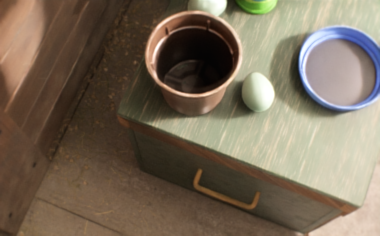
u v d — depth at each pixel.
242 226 1.553
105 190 1.581
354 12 1.150
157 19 1.752
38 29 1.237
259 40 1.125
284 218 1.417
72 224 1.549
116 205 1.568
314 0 1.157
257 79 1.040
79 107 1.658
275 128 1.067
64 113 1.627
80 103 1.662
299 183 1.036
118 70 1.697
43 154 1.521
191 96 0.916
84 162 1.605
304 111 1.079
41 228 1.543
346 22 1.142
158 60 1.014
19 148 1.335
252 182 1.195
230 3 1.151
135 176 1.595
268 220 1.524
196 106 1.005
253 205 1.244
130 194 1.578
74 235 1.539
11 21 1.095
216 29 0.989
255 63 1.109
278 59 1.113
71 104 1.660
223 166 1.164
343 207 1.071
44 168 1.569
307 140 1.061
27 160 1.416
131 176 1.594
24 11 1.134
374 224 1.557
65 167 1.600
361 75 1.099
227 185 1.315
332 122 1.072
